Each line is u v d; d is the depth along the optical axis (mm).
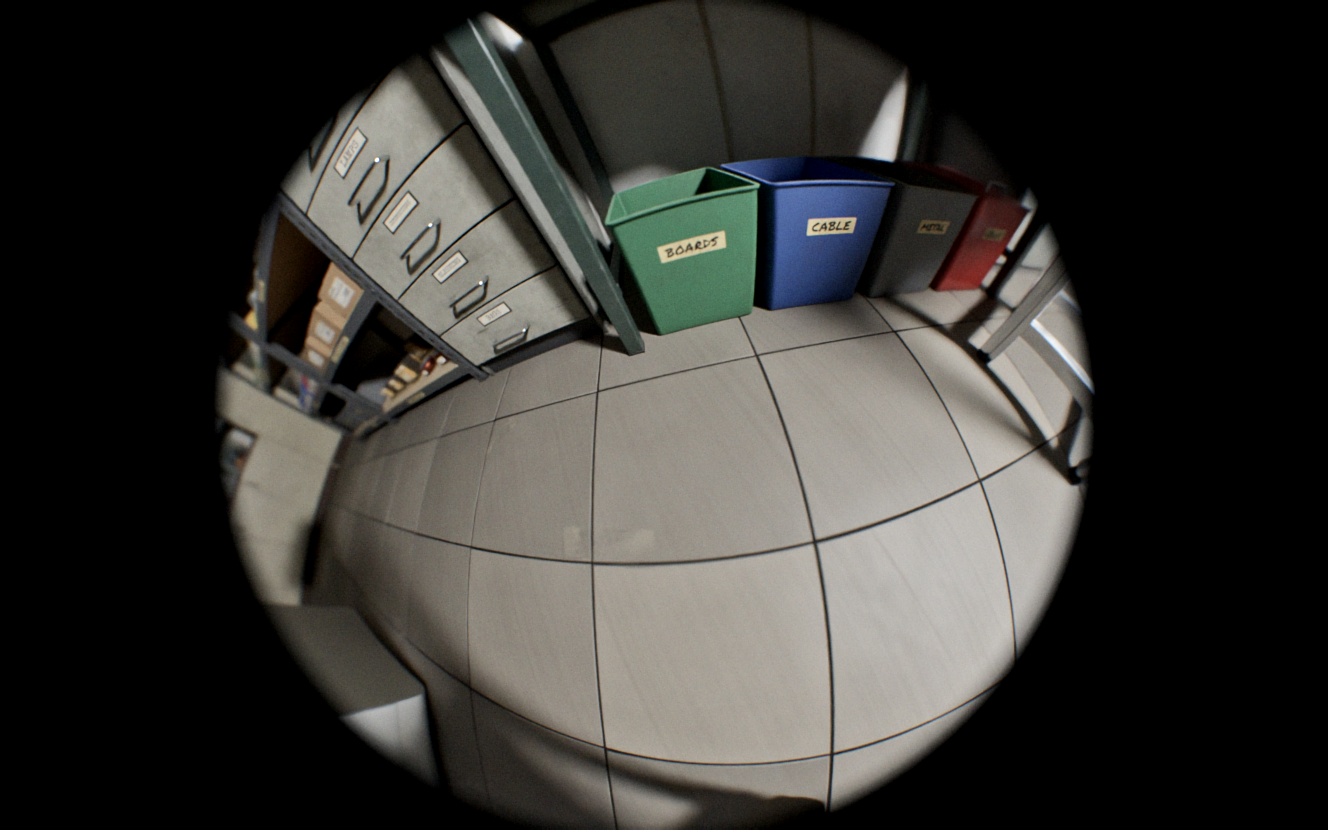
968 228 182
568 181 450
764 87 279
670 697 198
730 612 243
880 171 298
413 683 220
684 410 409
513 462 473
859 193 211
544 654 263
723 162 500
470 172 205
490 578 354
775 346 415
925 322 325
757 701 168
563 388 531
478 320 464
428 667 265
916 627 141
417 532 475
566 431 467
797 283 388
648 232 304
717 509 317
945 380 265
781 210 265
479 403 633
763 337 433
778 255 339
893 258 296
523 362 648
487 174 217
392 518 548
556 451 450
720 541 294
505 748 160
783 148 433
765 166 364
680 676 213
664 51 216
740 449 348
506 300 436
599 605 291
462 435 590
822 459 299
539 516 392
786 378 377
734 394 394
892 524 221
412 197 199
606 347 554
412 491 567
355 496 781
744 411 374
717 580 269
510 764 139
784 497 295
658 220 287
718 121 388
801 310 438
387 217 204
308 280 349
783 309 453
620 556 322
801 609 217
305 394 550
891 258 297
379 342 893
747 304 442
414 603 363
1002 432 180
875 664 141
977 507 167
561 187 213
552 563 342
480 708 210
